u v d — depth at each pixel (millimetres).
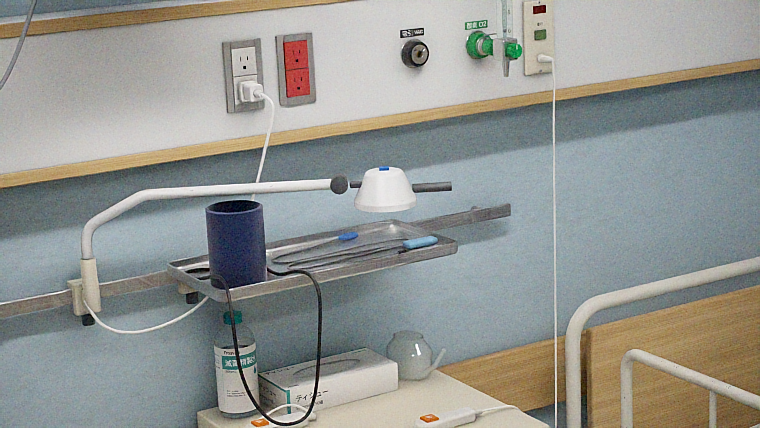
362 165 2822
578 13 2911
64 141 2424
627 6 2970
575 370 3002
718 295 3195
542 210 3063
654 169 3198
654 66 3035
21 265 2514
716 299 3175
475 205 2974
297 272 2476
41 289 2540
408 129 2860
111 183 2570
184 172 2636
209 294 2435
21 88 2372
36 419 2578
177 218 2646
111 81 2447
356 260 2598
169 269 2568
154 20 2461
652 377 3118
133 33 2451
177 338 2688
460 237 2969
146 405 2681
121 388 2650
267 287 2442
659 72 3044
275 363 2803
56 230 2534
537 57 2868
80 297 2516
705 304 3159
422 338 2966
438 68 2768
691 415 3197
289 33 2597
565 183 3081
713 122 3261
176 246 2654
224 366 2635
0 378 2531
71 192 2536
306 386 2660
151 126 2497
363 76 2689
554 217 2900
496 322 3054
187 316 2691
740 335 3229
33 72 2377
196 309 2697
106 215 2468
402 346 2945
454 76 2790
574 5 2903
